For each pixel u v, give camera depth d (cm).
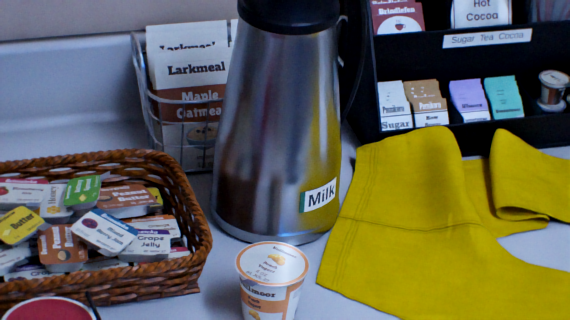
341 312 132.6
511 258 140.7
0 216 136.3
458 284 136.6
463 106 158.9
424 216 145.7
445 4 156.5
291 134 134.4
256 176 136.6
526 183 150.6
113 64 156.4
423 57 157.5
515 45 160.3
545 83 159.1
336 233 143.2
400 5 158.2
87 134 156.7
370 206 147.8
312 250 140.8
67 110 157.9
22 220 133.4
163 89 150.1
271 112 133.4
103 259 133.7
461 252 140.1
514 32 159.2
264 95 132.8
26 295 126.0
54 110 157.4
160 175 145.6
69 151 153.4
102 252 130.0
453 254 140.3
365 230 144.0
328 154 137.8
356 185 151.0
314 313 132.2
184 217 139.4
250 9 129.6
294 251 130.0
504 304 134.7
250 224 139.6
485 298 135.1
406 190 149.9
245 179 137.3
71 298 127.8
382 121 155.6
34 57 153.0
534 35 160.3
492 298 135.1
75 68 155.3
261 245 130.5
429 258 140.4
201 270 133.3
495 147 154.8
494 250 140.2
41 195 137.0
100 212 134.6
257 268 127.4
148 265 128.4
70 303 114.8
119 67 156.8
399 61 156.8
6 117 156.1
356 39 143.1
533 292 136.7
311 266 138.5
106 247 130.9
